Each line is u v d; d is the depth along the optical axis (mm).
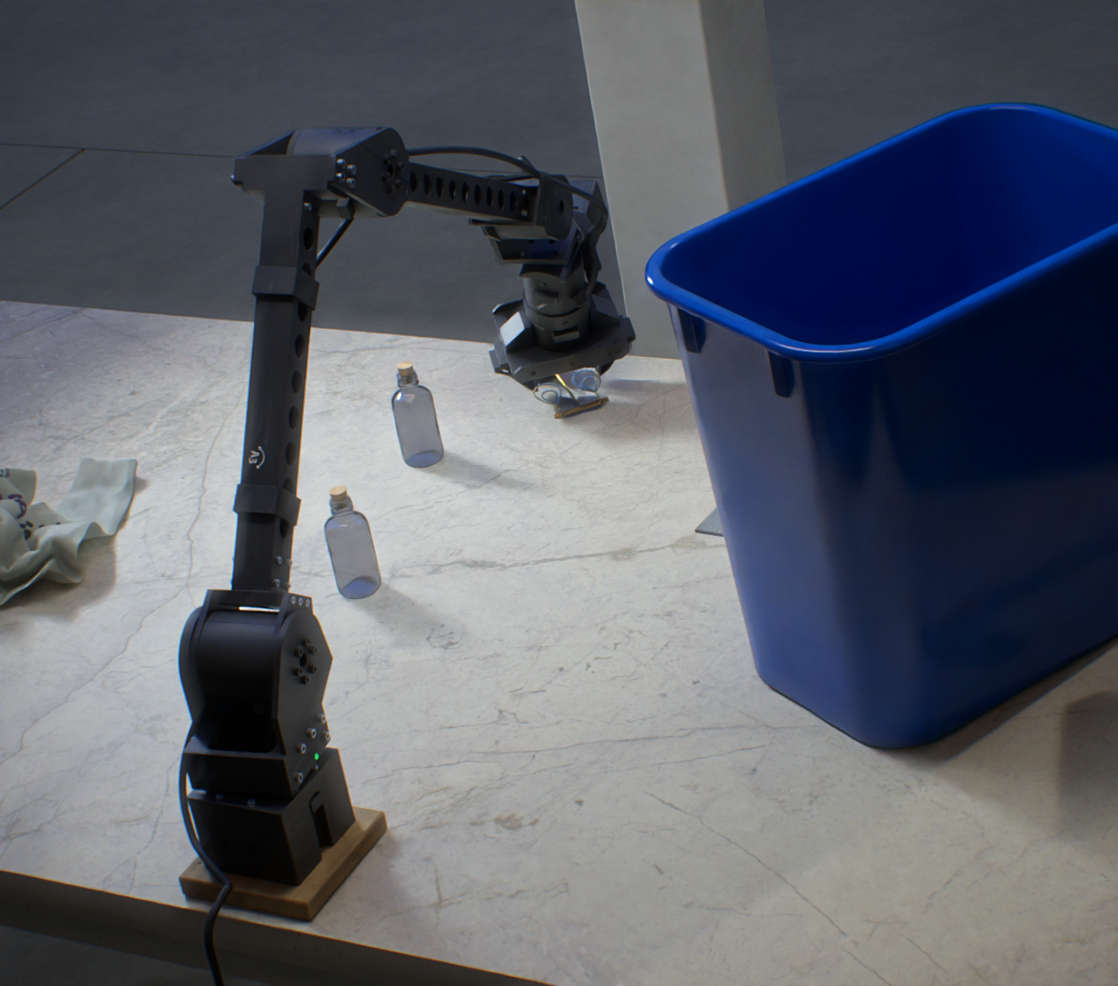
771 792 2092
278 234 2075
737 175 2821
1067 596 2135
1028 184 2227
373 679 2317
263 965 2093
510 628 2352
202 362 2902
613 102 2811
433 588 2430
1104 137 2137
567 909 2009
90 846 2173
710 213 2826
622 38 2767
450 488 2581
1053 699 2138
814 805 2069
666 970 1932
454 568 2454
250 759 2025
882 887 1973
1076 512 2102
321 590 2457
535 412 2686
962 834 2011
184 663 2034
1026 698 2145
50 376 2932
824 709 2149
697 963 1933
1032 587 2106
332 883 2065
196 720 2056
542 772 2162
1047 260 1967
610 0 2751
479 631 2356
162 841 2163
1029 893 1942
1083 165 2169
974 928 1918
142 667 2393
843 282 2194
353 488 2611
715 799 2096
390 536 2521
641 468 2556
